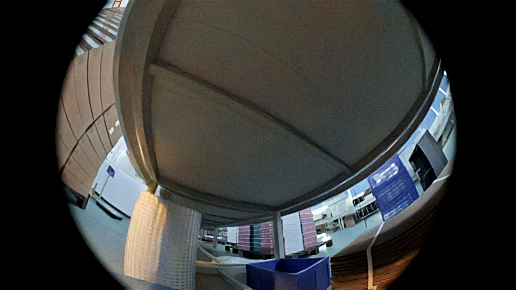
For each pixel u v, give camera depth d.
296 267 0.413
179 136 0.367
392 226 0.119
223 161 0.462
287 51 0.208
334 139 0.390
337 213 3.770
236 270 0.420
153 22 0.095
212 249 1.789
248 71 0.240
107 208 0.561
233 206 0.774
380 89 0.234
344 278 0.089
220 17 0.151
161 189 0.617
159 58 0.189
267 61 0.225
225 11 0.143
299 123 0.341
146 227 0.193
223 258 0.915
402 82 0.184
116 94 0.137
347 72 0.223
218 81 0.253
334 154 0.455
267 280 0.280
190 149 0.413
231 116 0.322
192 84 0.224
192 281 0.159
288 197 0.794
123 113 0.182
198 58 0.210
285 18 0.156
